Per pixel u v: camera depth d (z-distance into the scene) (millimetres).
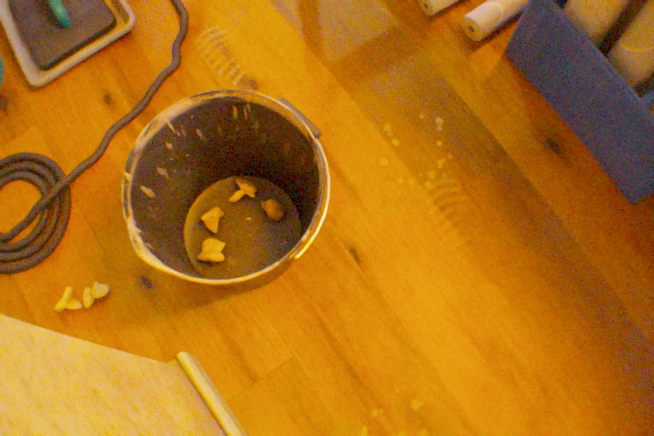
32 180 1085
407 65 1183
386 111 1150
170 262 872
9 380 310
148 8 1225
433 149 1127
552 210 1092
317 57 1186
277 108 871
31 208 1045
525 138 1137
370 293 1042
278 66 1179
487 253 1066
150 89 1142
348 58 1186
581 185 1109
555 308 1035
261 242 1064
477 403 984
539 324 1026
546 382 994
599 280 1051
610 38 1119
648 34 851
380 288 1045
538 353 1010
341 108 1151
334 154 1121
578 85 1030
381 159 1119
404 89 1166
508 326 1025
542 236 1077
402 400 986
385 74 1176
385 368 1003
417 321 1028
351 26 1211
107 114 1145
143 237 835
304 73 1174
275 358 1007
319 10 1223
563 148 1133
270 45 1194
